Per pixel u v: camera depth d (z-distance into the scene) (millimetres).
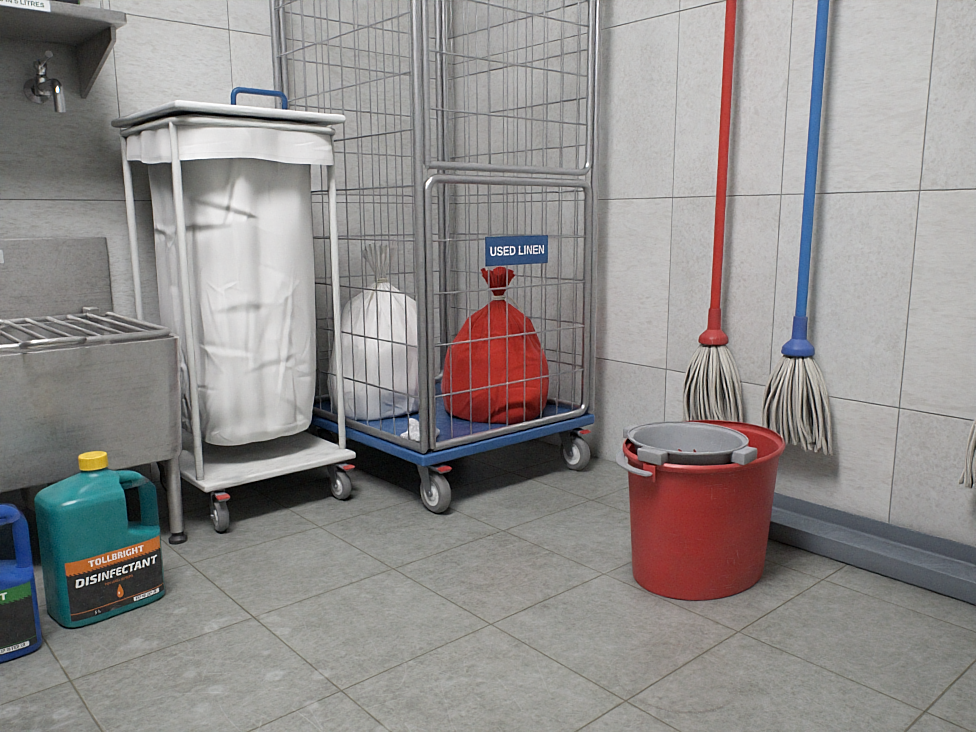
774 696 1176
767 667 1252
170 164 1754
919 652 1293
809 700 1166
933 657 1278
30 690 1202
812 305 1801
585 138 2240
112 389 1585
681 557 1451
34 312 1904
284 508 1953
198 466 1784
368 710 1148
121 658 1288
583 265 2137
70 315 1898
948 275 1581
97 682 1222
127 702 1171
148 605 1465
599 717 1129
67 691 1199
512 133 2457
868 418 1737
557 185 2013
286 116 1756
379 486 2110
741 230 1911
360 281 2503
